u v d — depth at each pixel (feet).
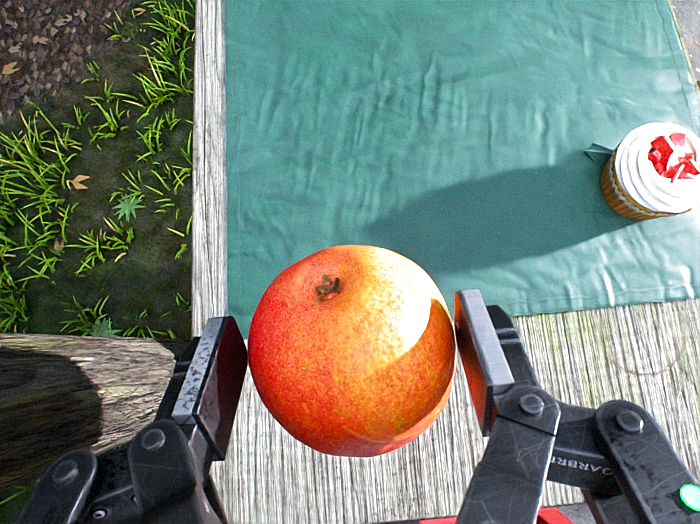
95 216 3.259
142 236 3.220
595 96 1.107
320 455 0.923
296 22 1.169
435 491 0.904
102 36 3.629
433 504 0.899
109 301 3.112
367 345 0.373
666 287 0.992
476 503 0.242
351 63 1.137
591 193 1.046
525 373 0.348
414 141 1.083
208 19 1.181
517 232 1.026
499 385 0.329
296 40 1.155
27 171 3.309
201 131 1.102
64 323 3.079
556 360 0.963
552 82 1.118
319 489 0.908
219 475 0.916
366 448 0.410
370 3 1.180
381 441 0.401
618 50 1.138
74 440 0.624
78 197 3.295
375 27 1.162
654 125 0.935
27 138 3.417
